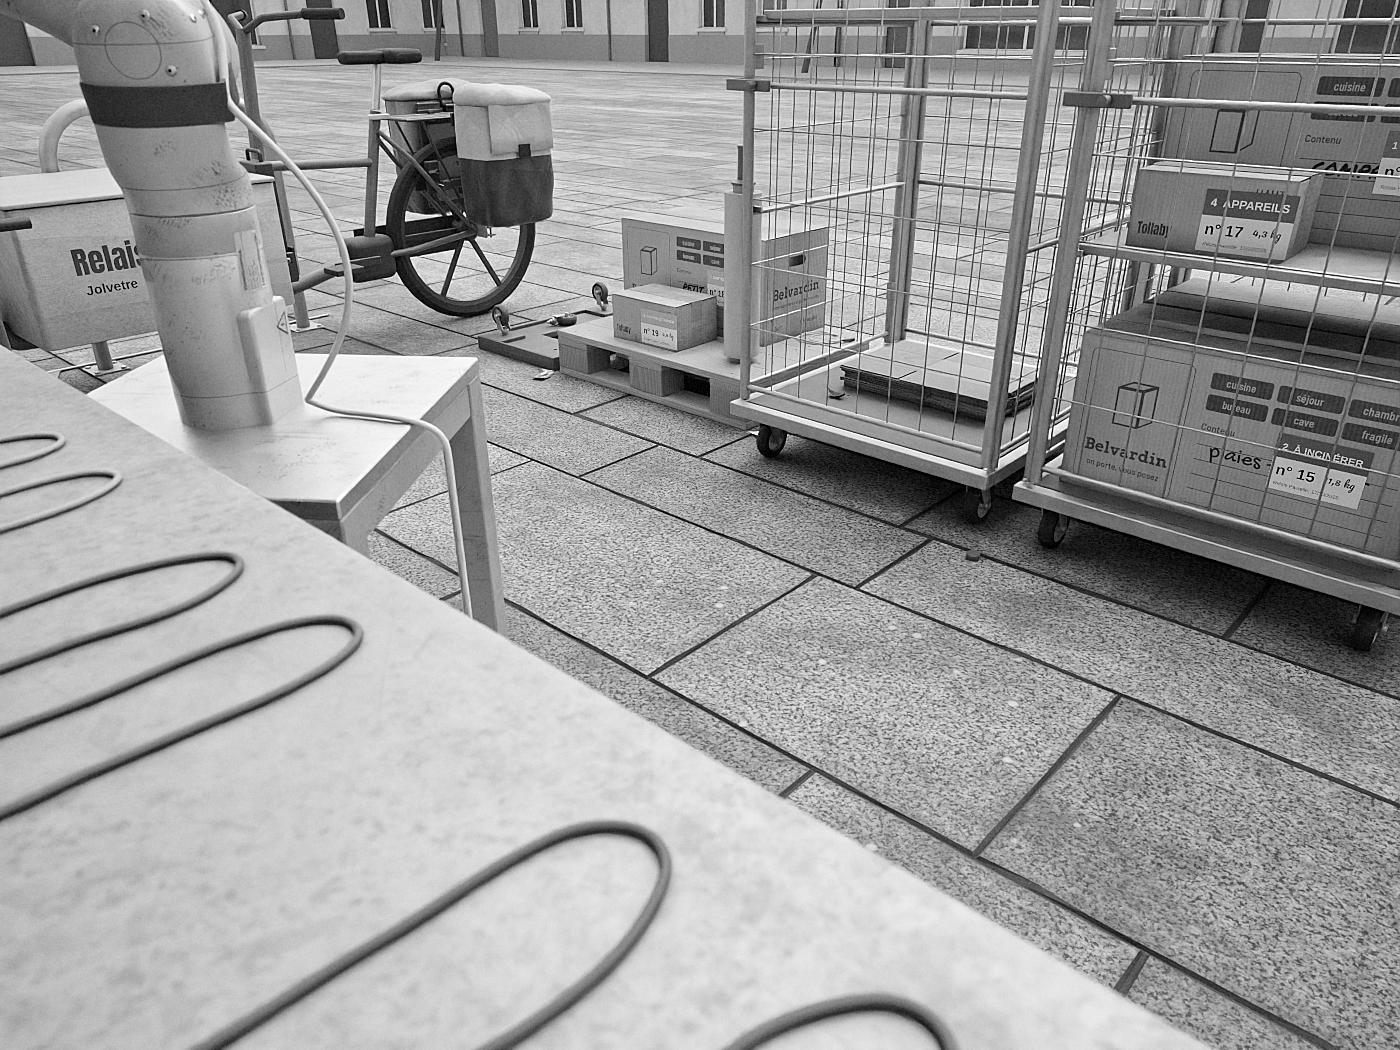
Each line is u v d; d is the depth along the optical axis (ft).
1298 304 7.062
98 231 8.715
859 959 0.924
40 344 8.759
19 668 1.346
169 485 1.884
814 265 10.267
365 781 1.143
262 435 2.717
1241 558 6.001
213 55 2.427
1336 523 5.838
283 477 2.463
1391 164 5.839
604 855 1.040
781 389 8.658
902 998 0.871
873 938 0.945
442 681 1.318
